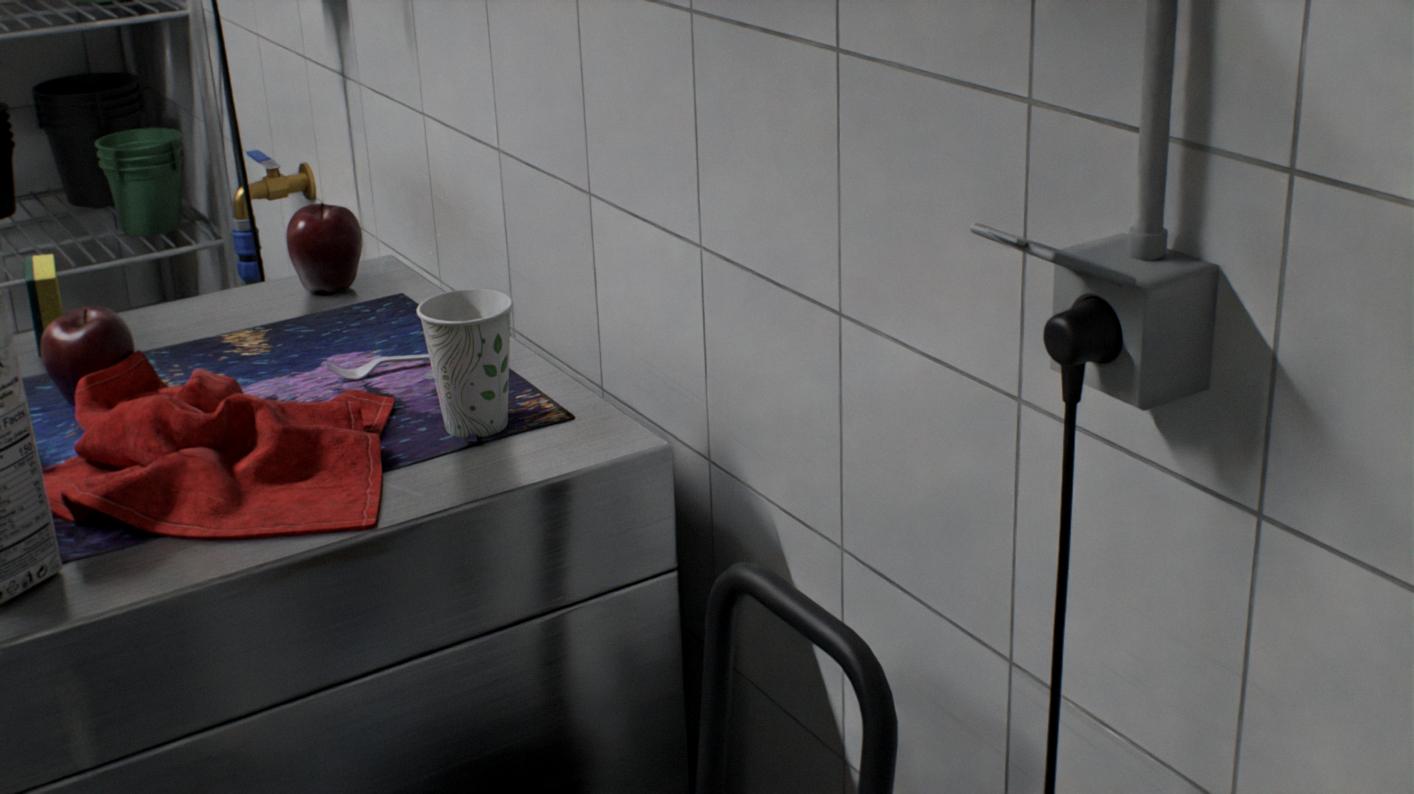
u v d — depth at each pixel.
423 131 1.908
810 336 1.302
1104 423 1.035
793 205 1.281
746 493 1.447
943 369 1.164
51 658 1.154
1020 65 1.027
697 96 1.367
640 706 1.454
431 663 1.324
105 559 1.238
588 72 1.524
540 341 1.756
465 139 1.807
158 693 1.205
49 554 1.204
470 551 1.313
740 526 1.470
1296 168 0.865
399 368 1.558
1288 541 0.927
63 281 3.023
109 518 1.297
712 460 1.487
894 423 1.231
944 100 1.097
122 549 1.251
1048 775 1.046
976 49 1.059
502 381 1.403
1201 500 0.978
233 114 2.040
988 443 1.139
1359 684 0.907
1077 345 0.918
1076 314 0.925
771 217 1.312
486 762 1.382
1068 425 0.951
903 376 1.207
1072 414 0.948
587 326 1.648
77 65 2.926
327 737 1.293
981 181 1.084
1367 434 0.865
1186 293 0.917
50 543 1.204
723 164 1.356
